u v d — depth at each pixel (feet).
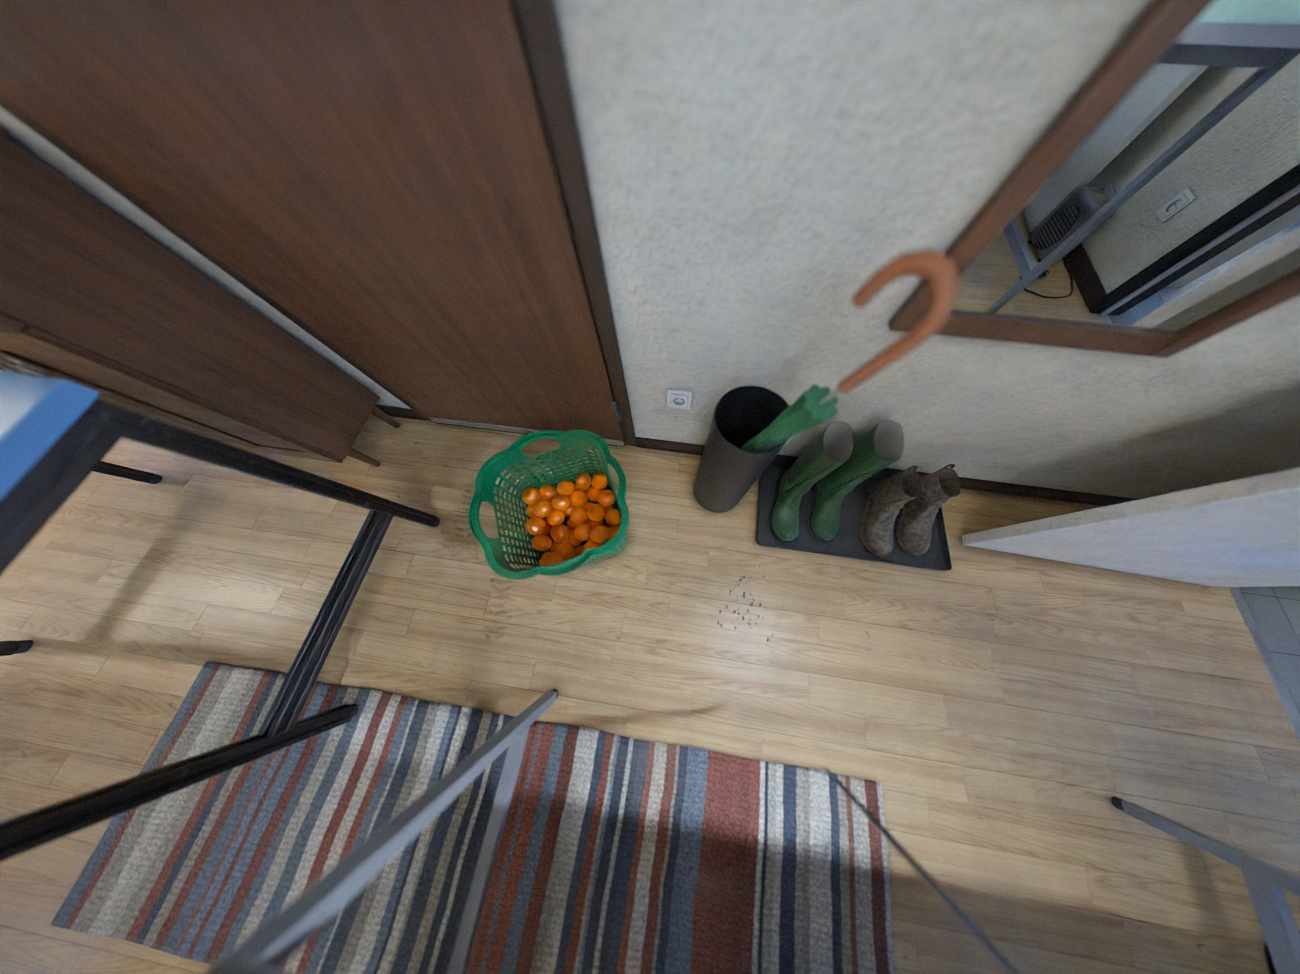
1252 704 2.891
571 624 3.170
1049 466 3.044
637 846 2.560
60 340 1.764
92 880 2.501
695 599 3.246
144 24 1.127
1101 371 1.964
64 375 2.128
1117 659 3.028
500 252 1.744
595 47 1.062
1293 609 3.176
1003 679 2.975
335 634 2.589
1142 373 1.936
